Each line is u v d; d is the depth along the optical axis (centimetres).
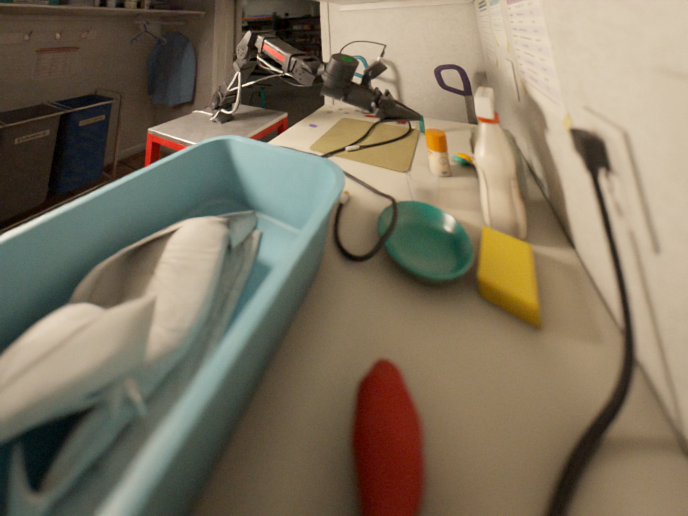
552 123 35.8
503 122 80.2
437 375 22.2
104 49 192.2
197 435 15.7
